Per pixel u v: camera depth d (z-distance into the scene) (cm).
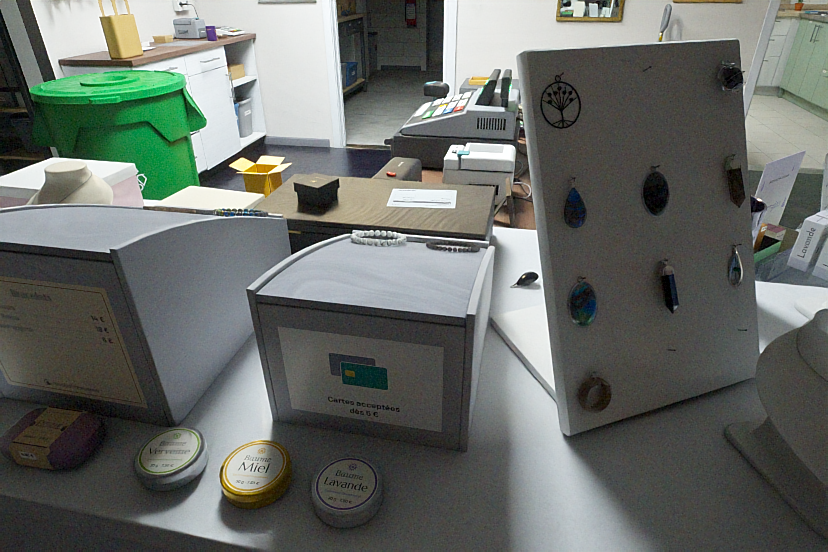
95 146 239.2
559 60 46.0
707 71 51.1
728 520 42.6
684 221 51.7
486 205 79.3
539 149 46.1
